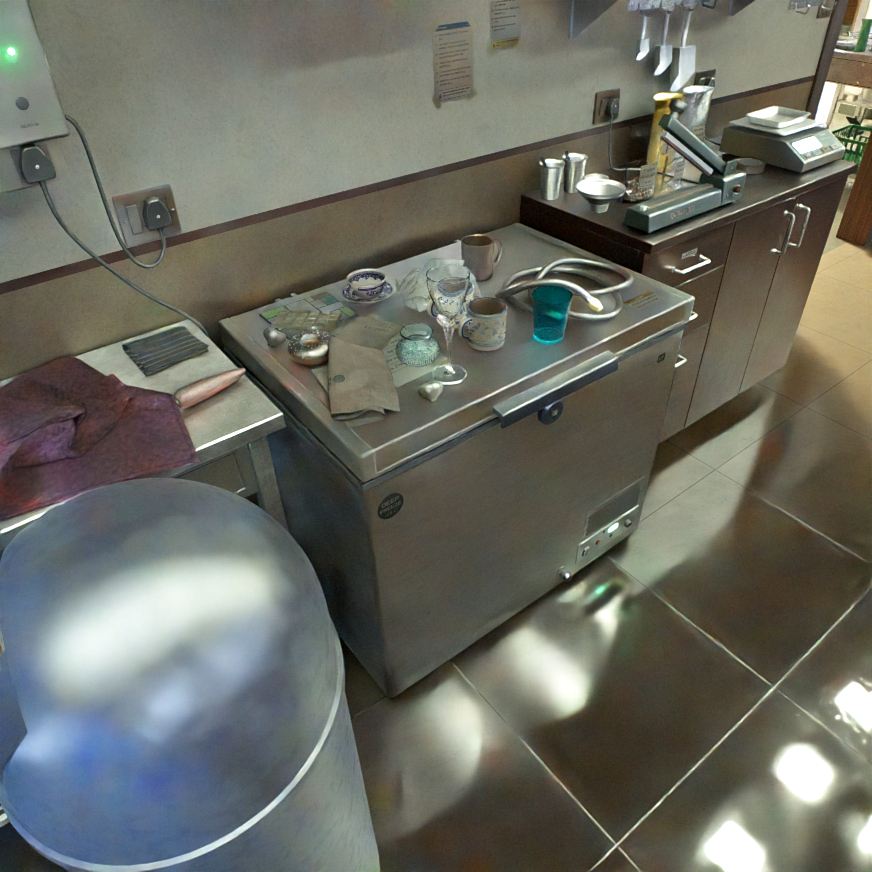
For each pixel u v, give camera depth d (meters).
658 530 2.158
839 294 3.406
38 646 0.664
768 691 1.708
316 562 1.706
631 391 1.659
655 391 1.735
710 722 1.648
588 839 1.446
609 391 1.595
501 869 1.404
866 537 2.110
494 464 1.449
